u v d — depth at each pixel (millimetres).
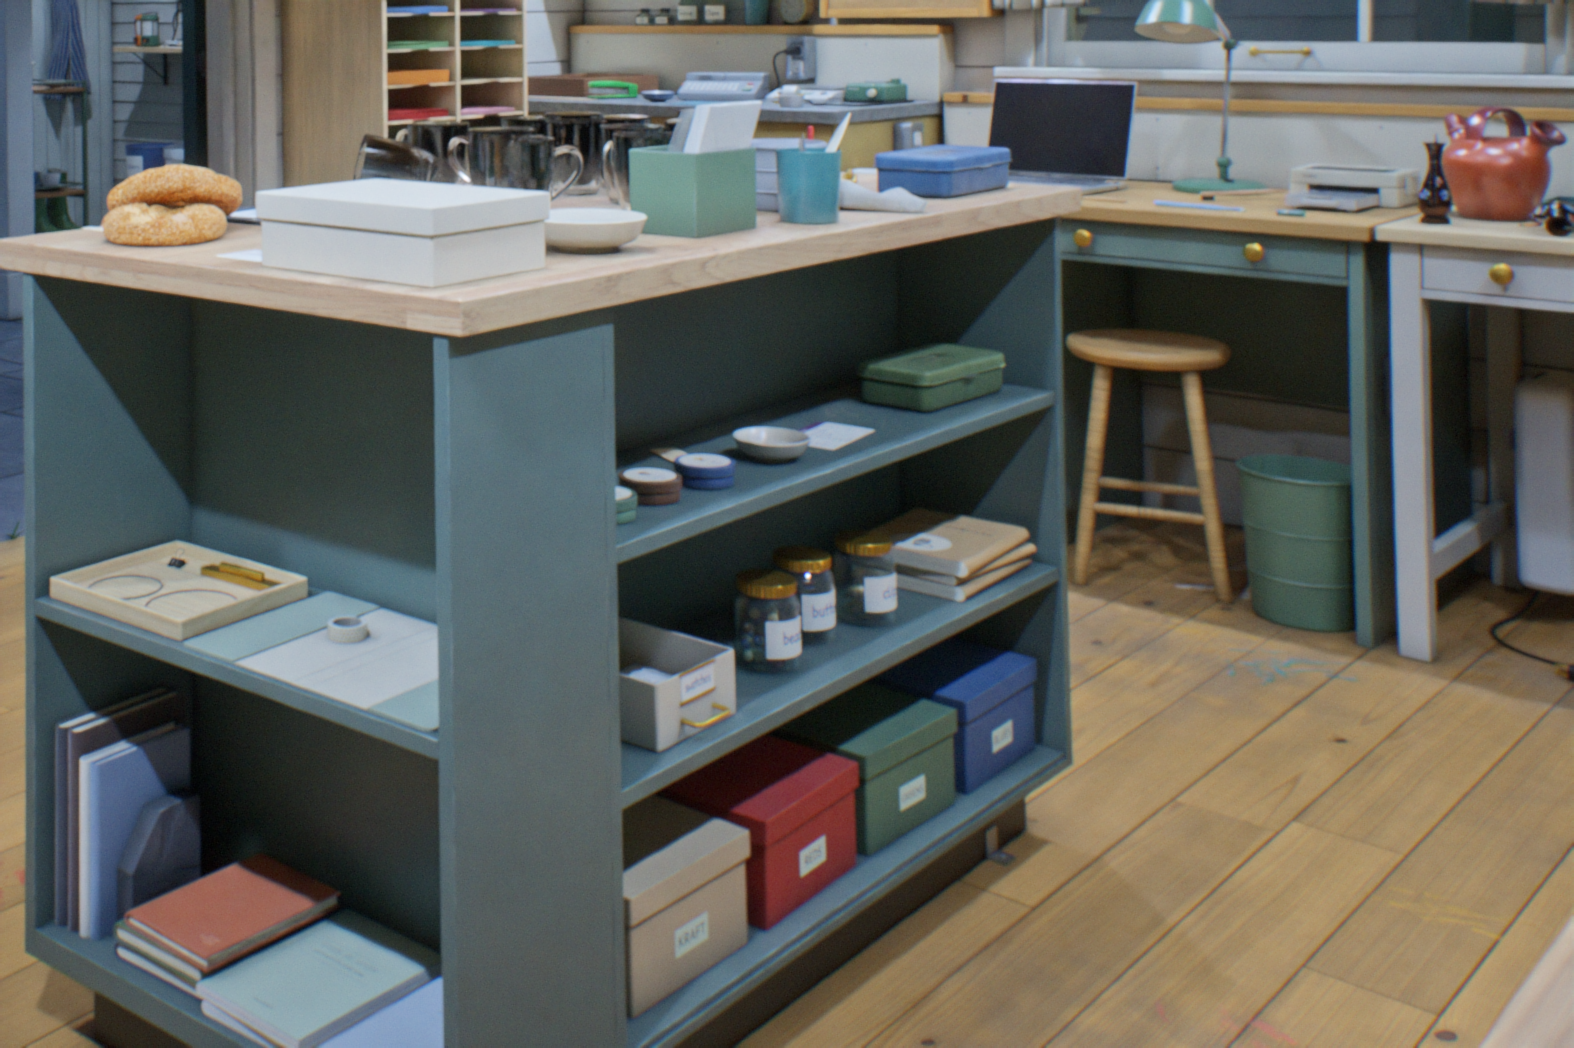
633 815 2133
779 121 4229
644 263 1883
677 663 2131
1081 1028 2161
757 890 2134
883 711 2440
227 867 2144
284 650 1932
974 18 4488
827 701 2472
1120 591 3678
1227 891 2486
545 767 1787
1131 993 2236
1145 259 3635
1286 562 3483
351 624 1984
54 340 2131
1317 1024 2188
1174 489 3853
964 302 2700
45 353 2122
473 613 1709
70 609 2079
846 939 2292
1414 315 3317
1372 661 3329
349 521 2101
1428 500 3333
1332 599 3465
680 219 2089
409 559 2039
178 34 9385
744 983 2037
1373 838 2651
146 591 2116
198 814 2163
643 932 1964
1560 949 506
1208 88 4124
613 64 5113
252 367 2205
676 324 2356
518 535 1755
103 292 2182
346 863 2118
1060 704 2629
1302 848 2614
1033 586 2564
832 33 4648
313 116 4342
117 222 2069
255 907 2051
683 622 2369
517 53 4567
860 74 4606
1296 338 3987
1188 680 3218
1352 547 3468
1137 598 3638
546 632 1787
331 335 2113
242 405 2219
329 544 2124
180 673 2276
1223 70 4119
